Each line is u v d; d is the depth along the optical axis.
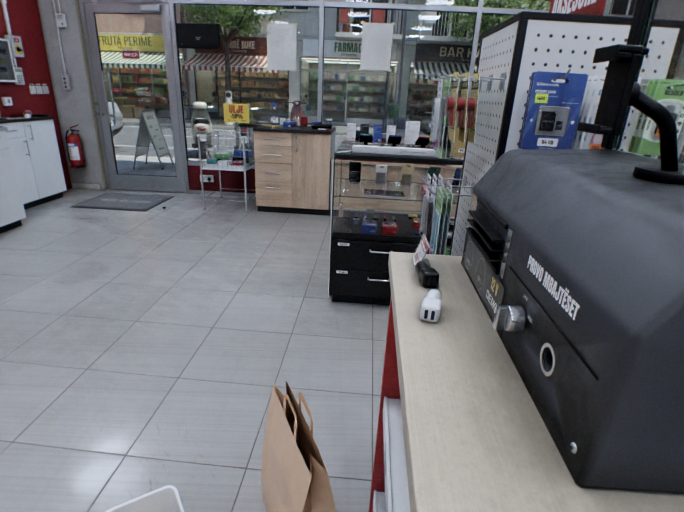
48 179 4.526
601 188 0.368
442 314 0.526
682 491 0.286
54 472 1.405
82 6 4.509
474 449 0.324
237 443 1.568
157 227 3.932
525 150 0.605
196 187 5.200
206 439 1.579
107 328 2.268
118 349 2.092
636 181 0.386
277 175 4.363
